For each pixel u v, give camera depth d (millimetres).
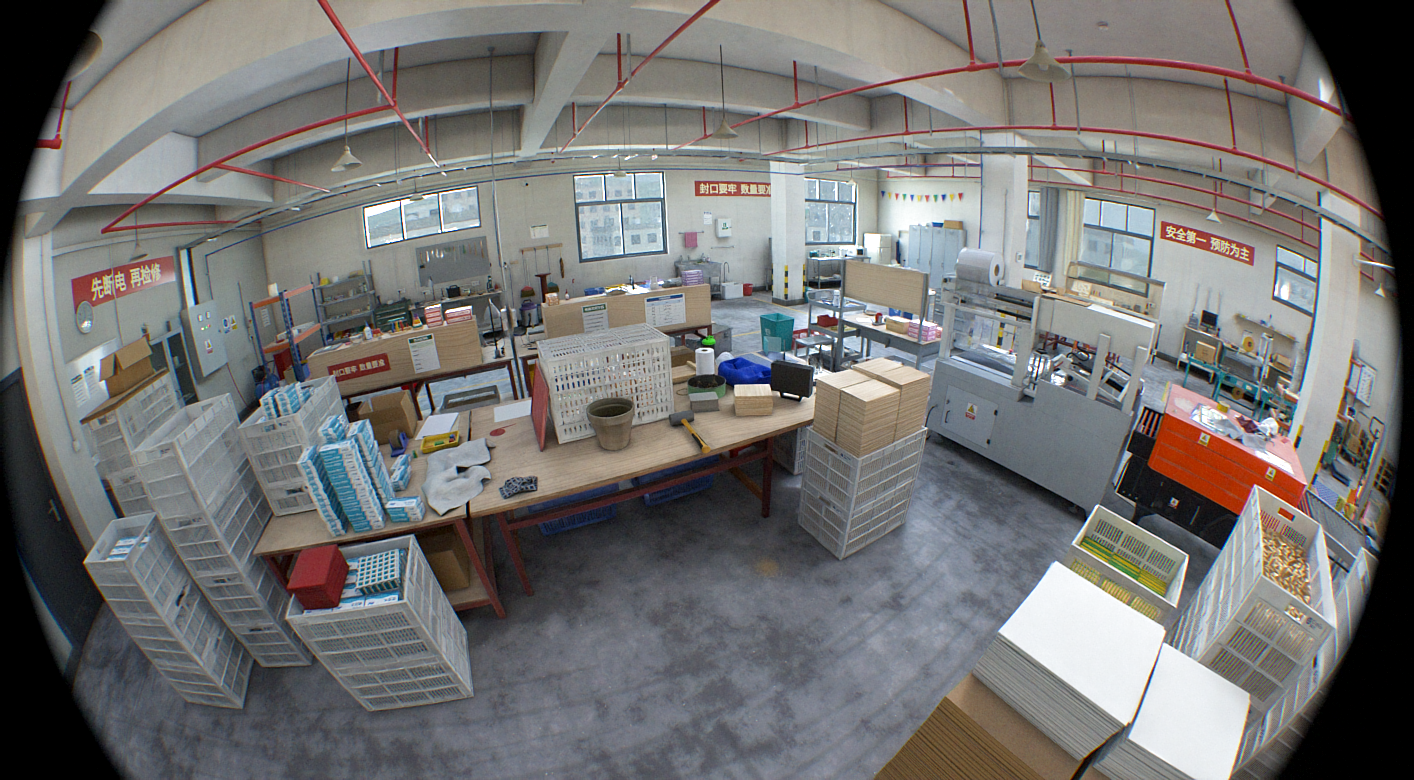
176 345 2506
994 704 694
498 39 2967
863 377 2234
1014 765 533
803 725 1364
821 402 2253
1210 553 1351
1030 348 2510
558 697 1508
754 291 10517
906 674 1513
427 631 1283
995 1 1951
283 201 4174
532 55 3506
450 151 5195
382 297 6740
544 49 2905
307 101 2502
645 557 2409
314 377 2767
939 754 759
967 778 653
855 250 10947
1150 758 264
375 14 1231
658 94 4266
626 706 1491
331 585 1122
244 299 4510
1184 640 663
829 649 1725
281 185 3961
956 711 726
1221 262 3454
